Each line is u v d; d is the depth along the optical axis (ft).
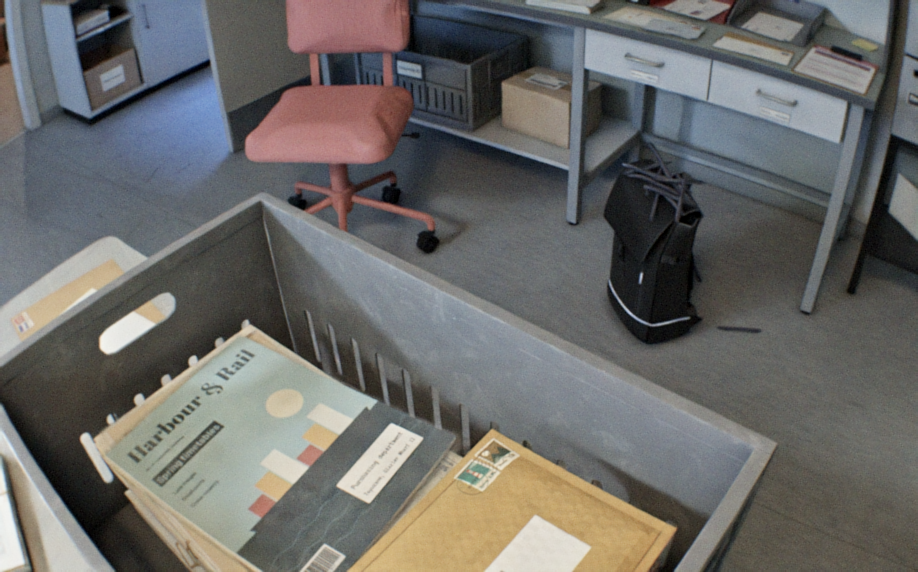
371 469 2.102
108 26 11.030
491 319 2.094
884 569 4.795
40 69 11.462
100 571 1.413
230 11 9.253
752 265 7.944
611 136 9.139
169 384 2.455
